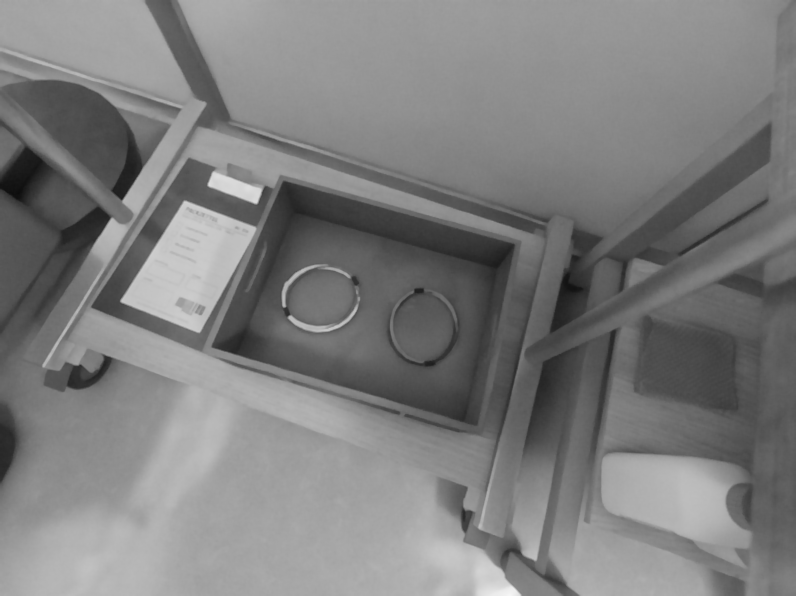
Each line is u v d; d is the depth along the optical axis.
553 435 0.851
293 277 0.745
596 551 0.788
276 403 0.695
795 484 0.259
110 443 0.809
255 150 0.850
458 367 0.713
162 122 1.048
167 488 0.789
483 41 0.601
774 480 0.273
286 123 0.929
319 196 0.710
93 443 0.808
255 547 0.765
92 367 0.796
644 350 0.703
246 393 0.698
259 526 0.776
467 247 0.731
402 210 0.685
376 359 0.711
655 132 0.644
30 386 0.836
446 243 0.739
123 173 0.883
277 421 0.836
